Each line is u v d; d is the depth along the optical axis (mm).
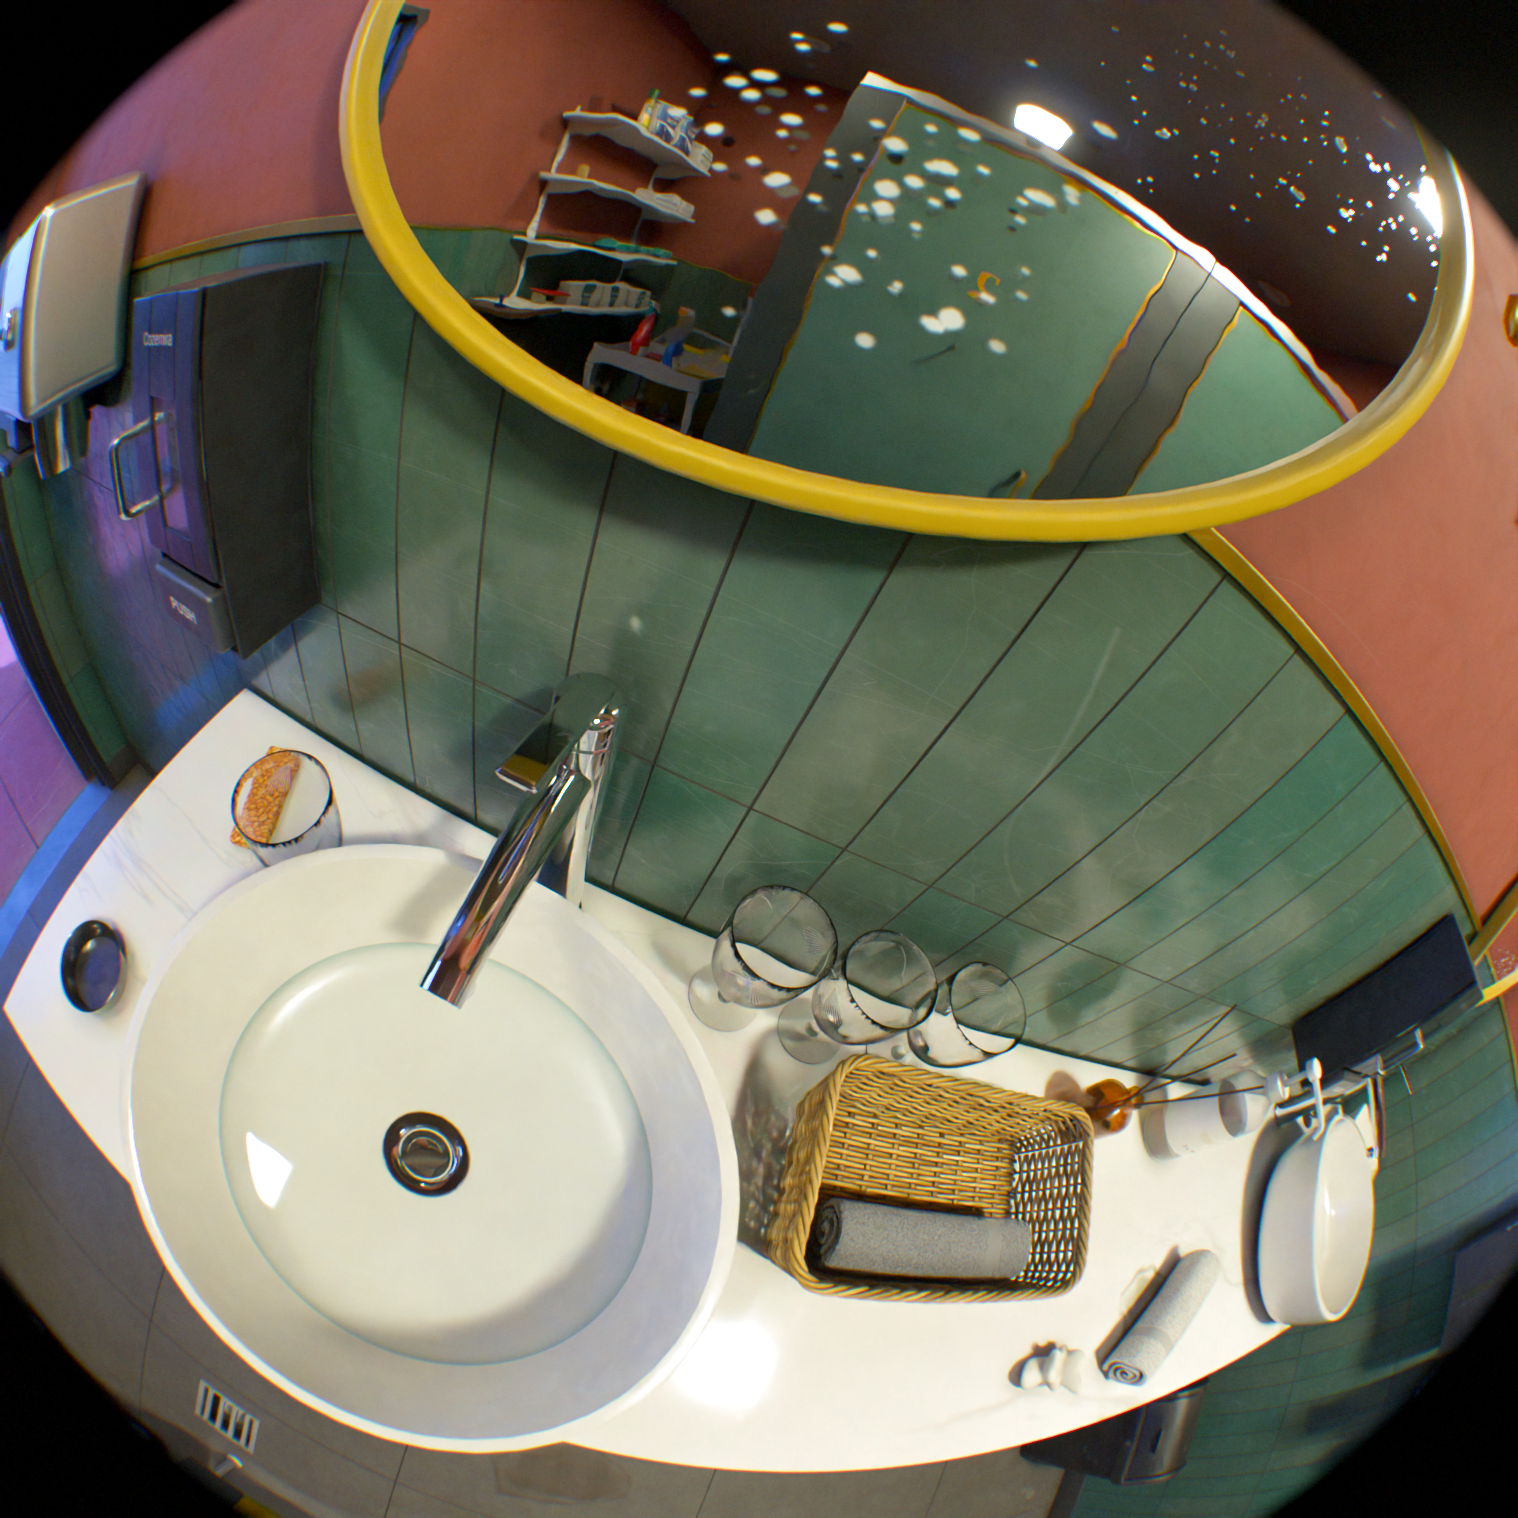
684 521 276
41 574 452
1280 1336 344
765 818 408
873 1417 241
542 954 389
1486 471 87
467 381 240
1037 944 437
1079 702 286
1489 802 195
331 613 380
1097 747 301
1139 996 465
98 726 775
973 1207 410
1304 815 281
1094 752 304
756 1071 458
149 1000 184
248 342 169
